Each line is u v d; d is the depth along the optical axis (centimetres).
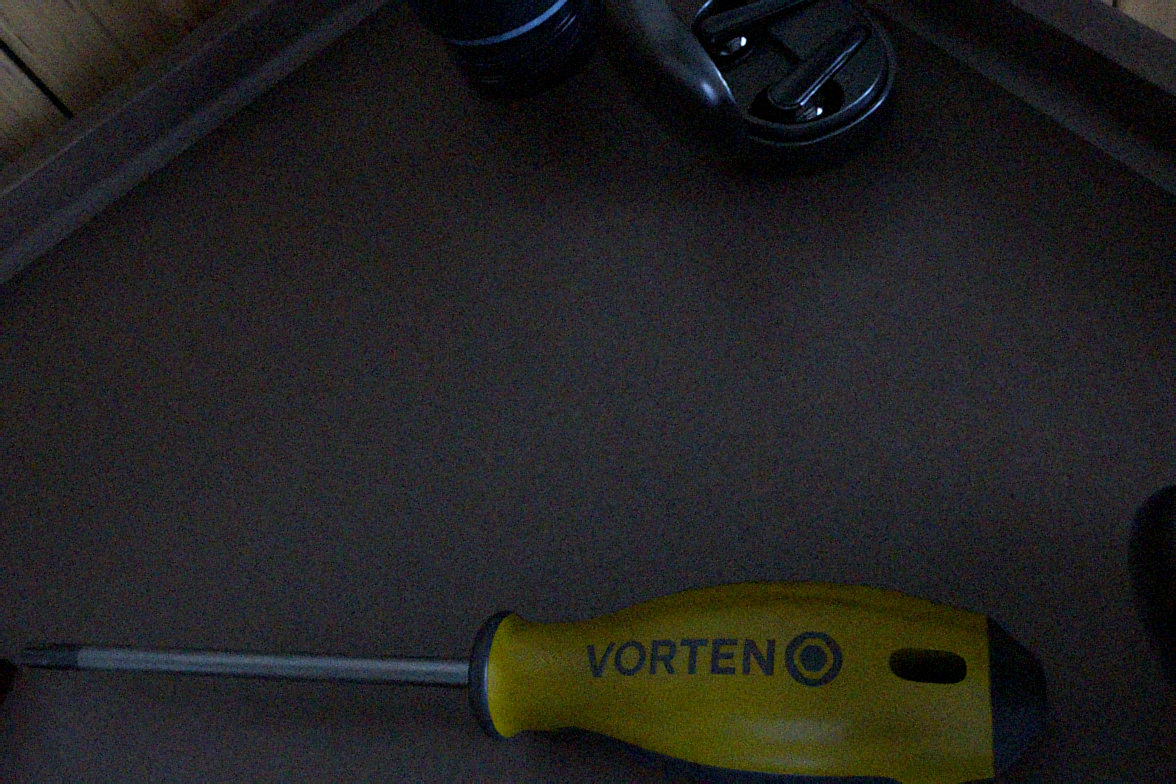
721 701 20.0
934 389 25.4
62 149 36.8
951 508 24.0
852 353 26.5
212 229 35.9
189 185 37.3
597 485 26.9
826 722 19.4
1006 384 25.0
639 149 31.8
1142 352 24.4
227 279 34.5
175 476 31.2
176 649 25.9
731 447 26.3
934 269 27.0
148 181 38.1
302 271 33.7
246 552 29.2
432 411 29.6
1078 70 27.0
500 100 34.6
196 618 28.7
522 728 22.6
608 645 21.4
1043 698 19.4
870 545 24.1
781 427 26.2
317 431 30.5
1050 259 26.1
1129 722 20.9
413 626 26.6
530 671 22.0
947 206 27.7
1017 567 23.0
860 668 19.4
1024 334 25.4
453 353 30.3
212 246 35.5
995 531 23.5
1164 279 25.0
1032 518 23.3
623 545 26.0
